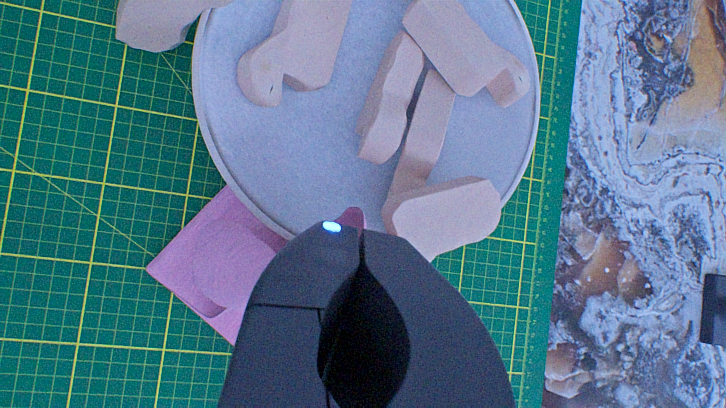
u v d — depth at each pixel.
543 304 0.399
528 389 0.393
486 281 0.387
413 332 0.121
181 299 0.329
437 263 0.377
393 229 0.297
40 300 0.310
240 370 0.101
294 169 0.332
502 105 0.340
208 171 0.338
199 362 0.332
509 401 0.111
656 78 0.438
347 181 0.347
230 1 0.289
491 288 0.388
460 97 0.368
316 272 0.133
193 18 0.297
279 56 0.304
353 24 0.355
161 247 0.328
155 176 0.329
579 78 0.418
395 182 0.325
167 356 0.327
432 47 0.321
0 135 0.307
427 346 0.119
